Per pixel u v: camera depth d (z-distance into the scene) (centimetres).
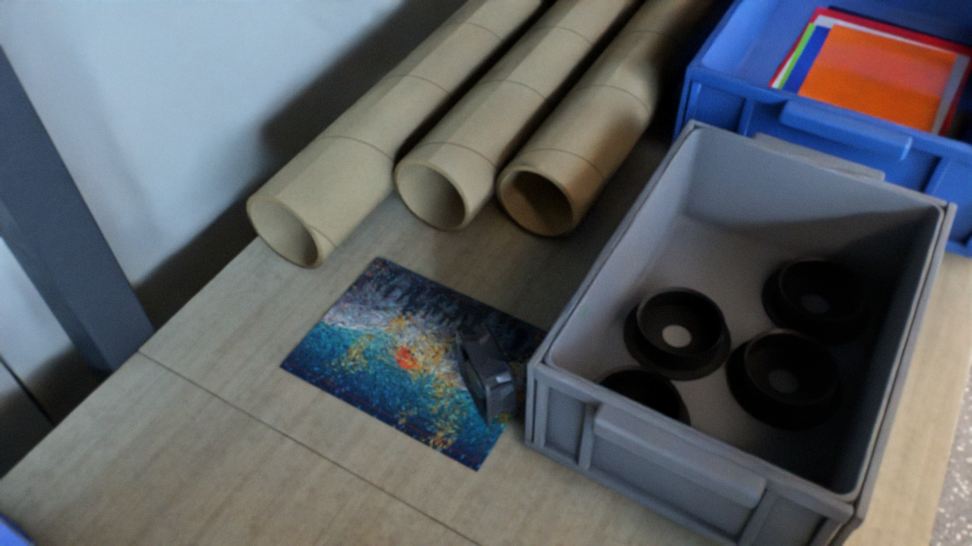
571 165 72.8
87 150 72.0
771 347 67.0
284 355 69.3
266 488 61.2
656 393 64.3
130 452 63.4
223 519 59.6
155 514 60.0
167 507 60.3
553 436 59.8
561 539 58.2
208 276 93.0
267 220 75.9
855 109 87.4
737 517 54.1
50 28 64.5
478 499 60.3
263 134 92.1
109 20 68.9
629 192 81.9
